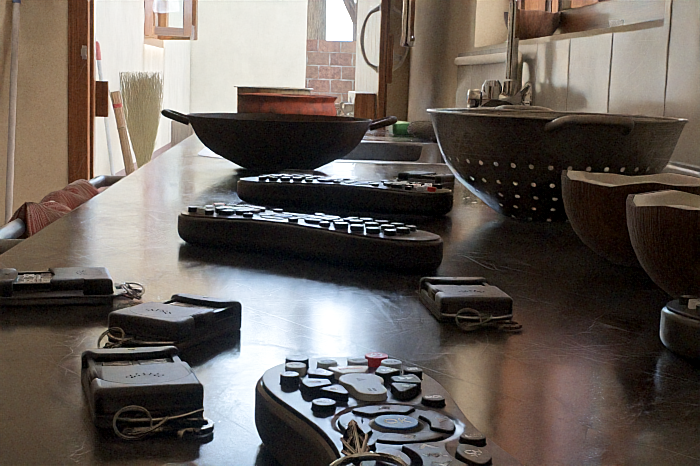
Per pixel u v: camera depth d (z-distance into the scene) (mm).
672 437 361
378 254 651
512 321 520
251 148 1260
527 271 674
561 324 527
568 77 1517
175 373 371
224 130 1258
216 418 366
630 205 571
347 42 15300
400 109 3598
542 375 434
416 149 1999
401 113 3600
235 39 10333
